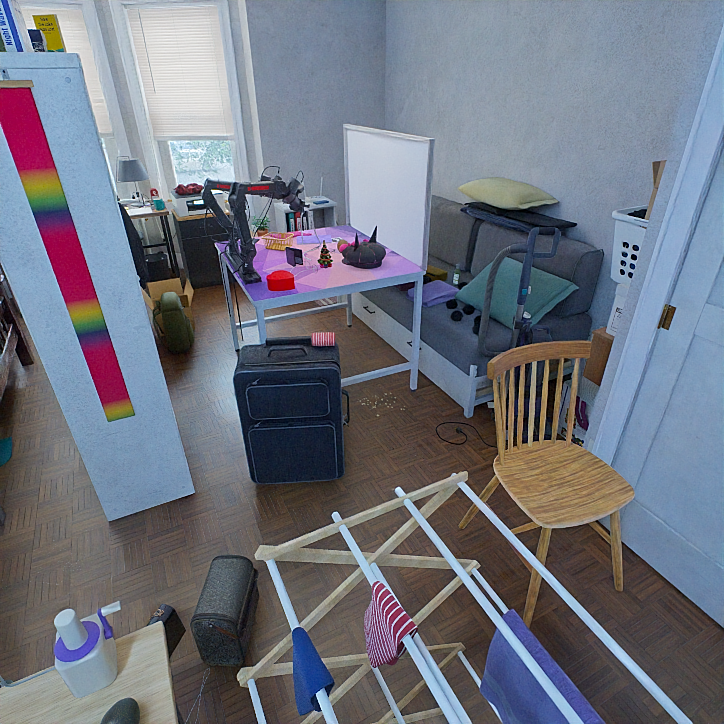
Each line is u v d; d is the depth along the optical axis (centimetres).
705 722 148.0
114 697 89.9
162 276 462.9
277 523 217.2
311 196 466.5
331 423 215.4
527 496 166.8
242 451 259.7
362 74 435.8
